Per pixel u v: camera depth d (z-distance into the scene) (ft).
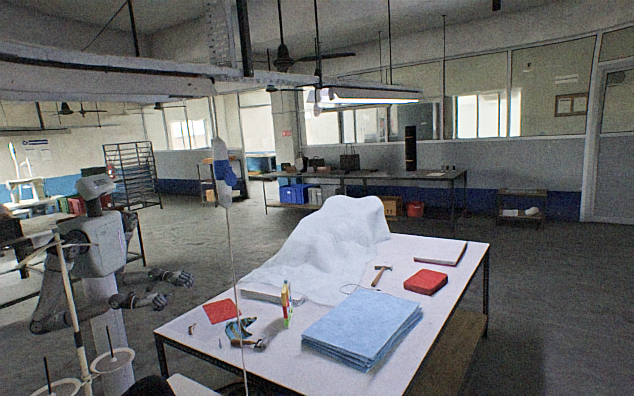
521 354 8.664
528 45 17.709
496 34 18.104
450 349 7.990
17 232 12.840
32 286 15.125
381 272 7.505
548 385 7.689
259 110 41.384
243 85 27.648
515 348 8.894
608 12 15.945
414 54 20.428
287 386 4.554
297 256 7.939
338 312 5.855
